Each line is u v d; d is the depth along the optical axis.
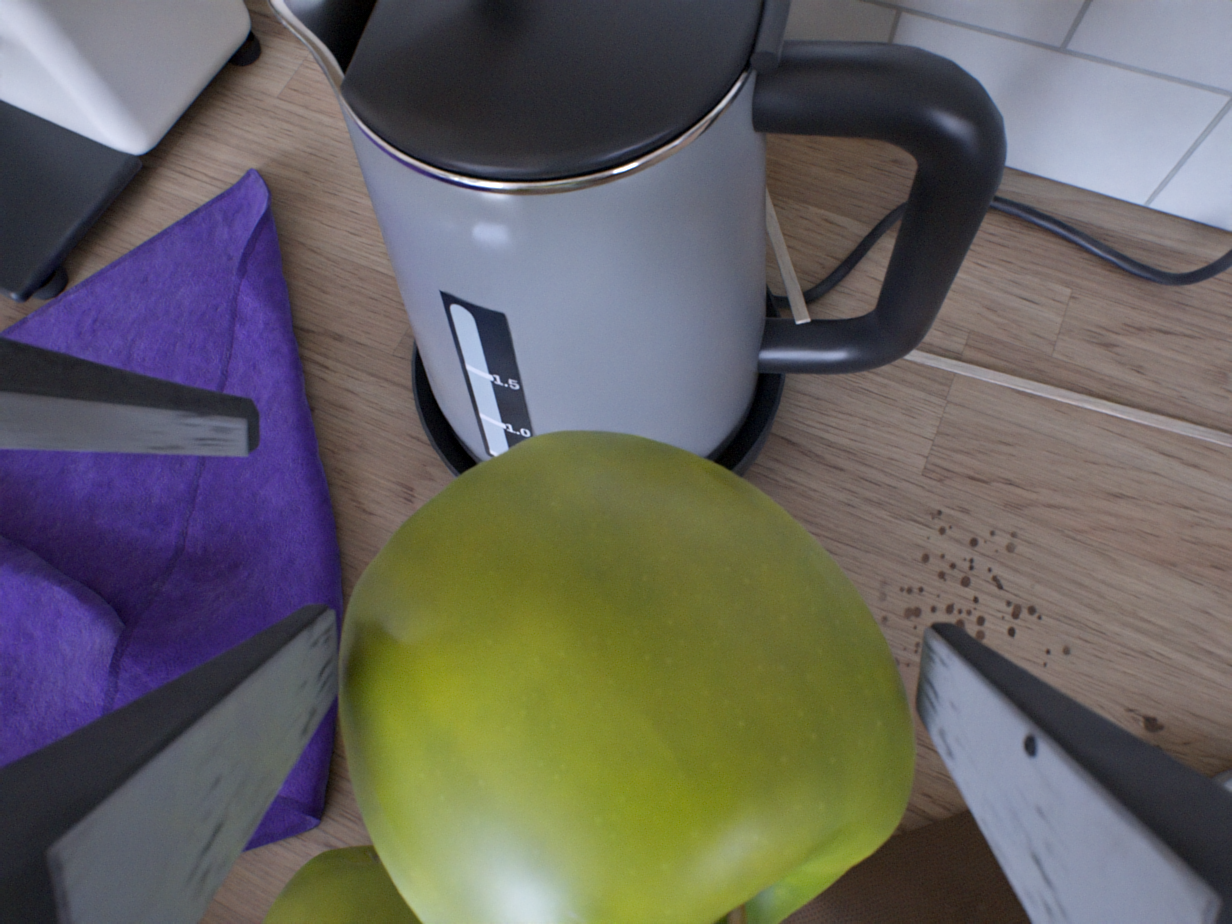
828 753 0.113
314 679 0.124
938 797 0.340
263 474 0.407
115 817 0.076
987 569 0.372
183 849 0.088
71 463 0.420
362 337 0.438
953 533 0.379
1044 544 0.374
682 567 0.120
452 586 0.122
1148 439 0.388
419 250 0.243
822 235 0.441
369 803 0.126
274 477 0.404
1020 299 0.419
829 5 0.408
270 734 0.109
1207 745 0.340
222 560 0.393
